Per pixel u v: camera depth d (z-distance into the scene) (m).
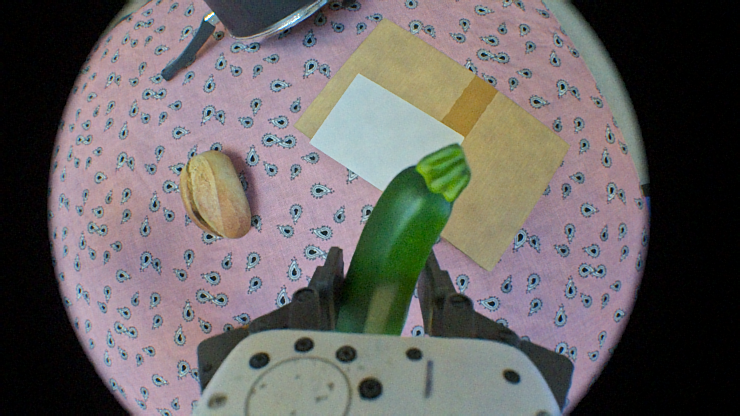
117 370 0.420
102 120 0.472
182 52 0.435
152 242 0.438
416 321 0.397
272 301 0.415
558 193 0.401
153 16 0.490
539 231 0.398
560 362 0.082
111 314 0.431
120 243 0.442
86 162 0.466
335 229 0.419
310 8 0.342
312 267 0.416
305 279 0.415
